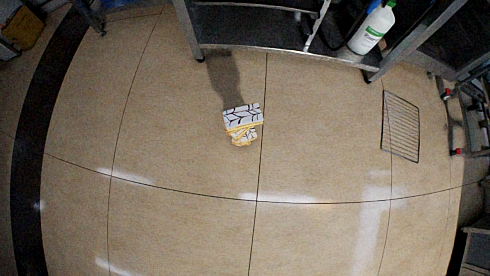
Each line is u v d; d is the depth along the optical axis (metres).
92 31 0.848
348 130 0.675
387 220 0.571
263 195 0.615
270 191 0.619
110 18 0.869
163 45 0.785
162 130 0.676
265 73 0.739
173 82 0.730
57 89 0.742
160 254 0.550
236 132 0.512
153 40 0.796
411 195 0.592
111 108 0.702
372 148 0.655
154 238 0.567
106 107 0.704
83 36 0.843
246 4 0.460
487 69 0.326
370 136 0.668
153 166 0.640
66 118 0.692
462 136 0.660
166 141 0.665
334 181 0.624
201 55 0.696
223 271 0.539
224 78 0.733
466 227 0.432
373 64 0.614
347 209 0.594
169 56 0.766
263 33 0.640
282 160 0.647
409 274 0.473
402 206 0.582
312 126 0.680
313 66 0.751
